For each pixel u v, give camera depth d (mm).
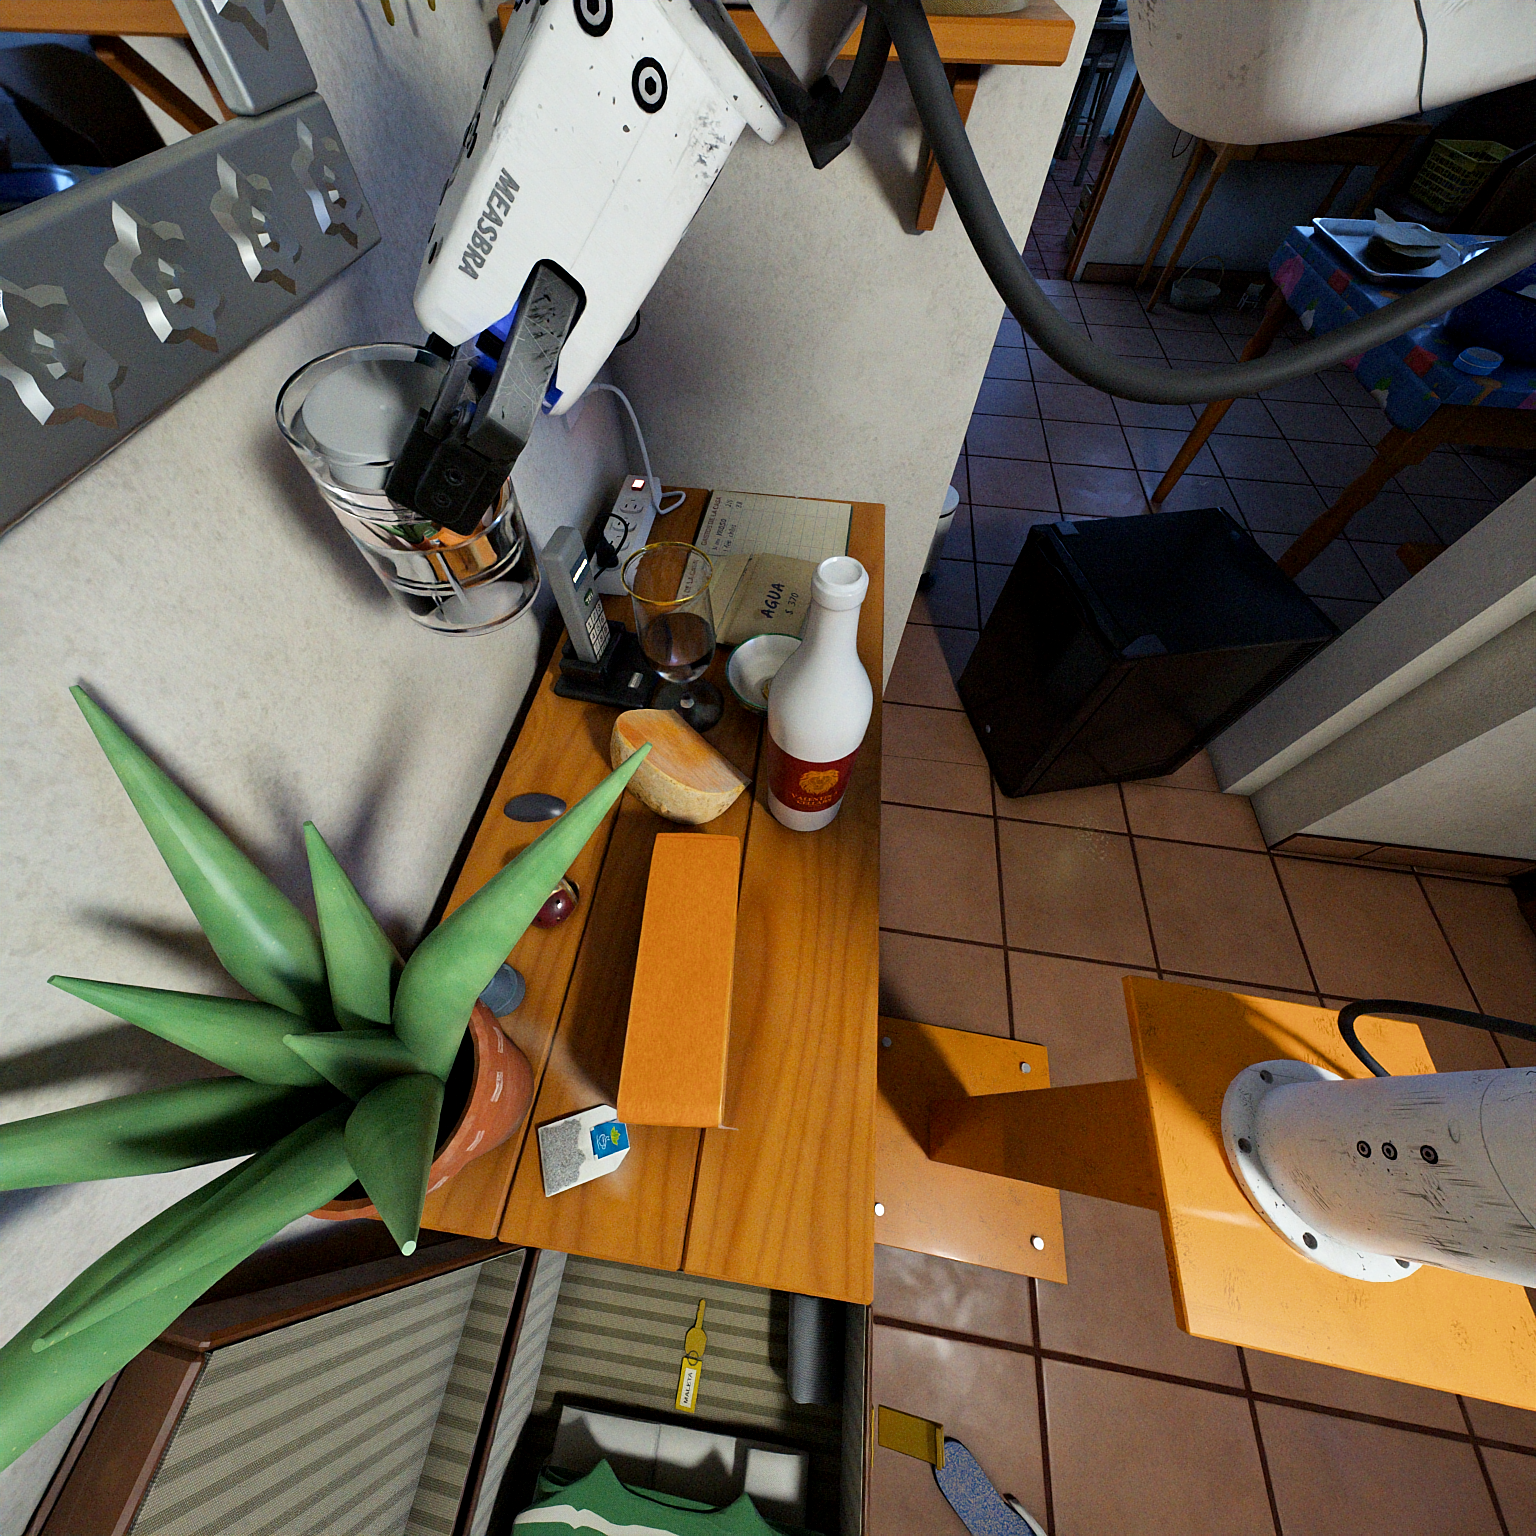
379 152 388
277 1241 407
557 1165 414
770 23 131
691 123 137
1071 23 430
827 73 572
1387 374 1257
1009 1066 1158
